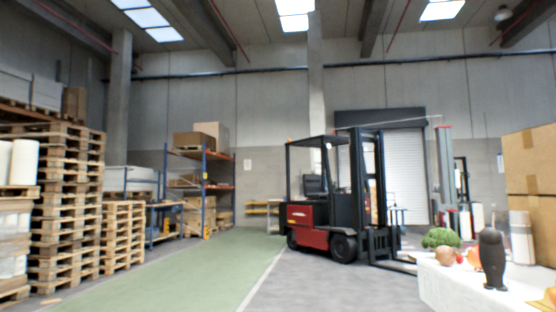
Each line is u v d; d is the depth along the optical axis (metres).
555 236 1.108
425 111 9.687
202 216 7.703
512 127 9.576
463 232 6.243
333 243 5.032
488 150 9.564
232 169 10.586
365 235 4.759
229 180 10.553
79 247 4.022
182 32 10.094
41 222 4.078
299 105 10.553
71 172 3.930
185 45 10.999
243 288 3.748
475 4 8.818
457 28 10.140
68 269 3.900
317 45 8.796
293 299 3.345
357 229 4.913
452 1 8.673
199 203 8.013
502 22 9.646
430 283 1.201
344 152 10.122
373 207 8.153
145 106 11.309
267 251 5.970
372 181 9.872
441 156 6.711
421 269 1.282
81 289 3.817
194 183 8.264
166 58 11.436
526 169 1.241
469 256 1.111
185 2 7.212
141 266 4.942
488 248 0.918
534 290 0.901
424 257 1.351
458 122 9.804
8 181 3.634
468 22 9.780
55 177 3.715
